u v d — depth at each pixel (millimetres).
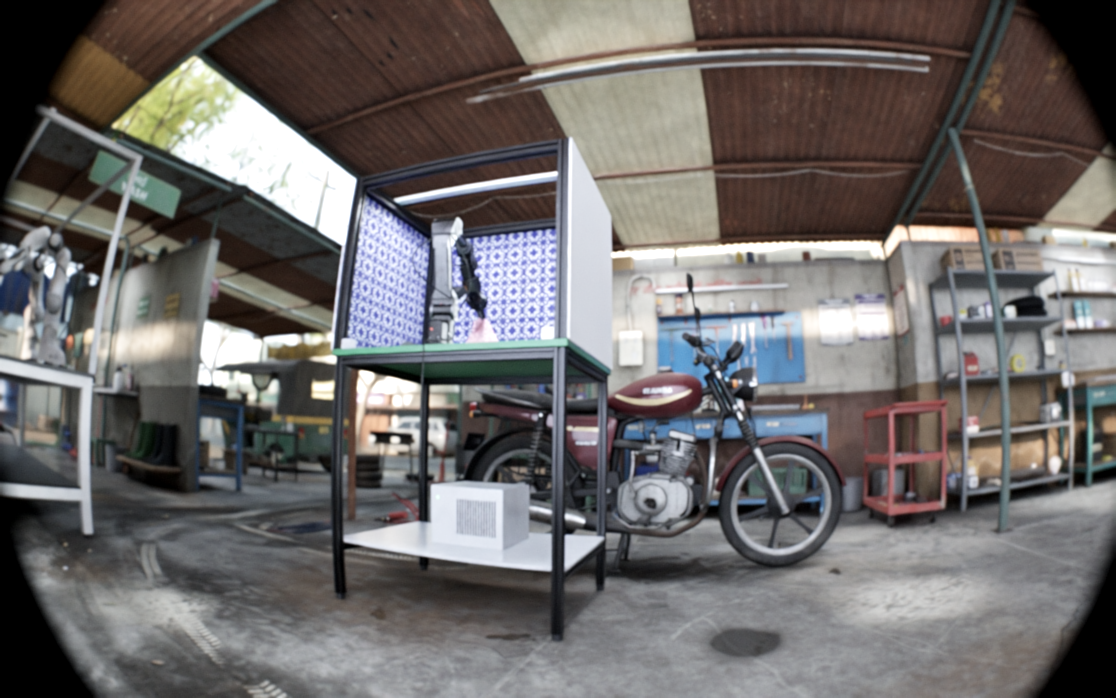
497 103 2904
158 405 3683
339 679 967
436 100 2835
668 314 4558
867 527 2857
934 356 3462
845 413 4076
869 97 2457
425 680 1044
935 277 3542
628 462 4502
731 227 4399
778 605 1596
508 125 3119
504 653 1269
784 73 2424
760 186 3682
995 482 2813
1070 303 3026
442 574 2126
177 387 3602
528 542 1851
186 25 1697
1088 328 2763
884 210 3760
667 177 3661
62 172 2658
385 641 1267
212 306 7216
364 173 3629
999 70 1835
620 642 1368
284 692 834
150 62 1851
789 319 4339
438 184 3850
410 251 2267
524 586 2007
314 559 2107
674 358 4589
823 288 4302
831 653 1098
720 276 4601
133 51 1711
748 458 2281
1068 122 1931
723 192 3842
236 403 4094
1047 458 2907
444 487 1775
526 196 3843
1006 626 900
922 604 1297
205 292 3714
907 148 2855
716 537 3038
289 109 2737
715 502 3785
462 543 1723
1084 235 3202
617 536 3244
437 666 1139
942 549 1939
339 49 2296
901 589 1509
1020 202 3061
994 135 2350
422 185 3829
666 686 1045
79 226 3590
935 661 870
